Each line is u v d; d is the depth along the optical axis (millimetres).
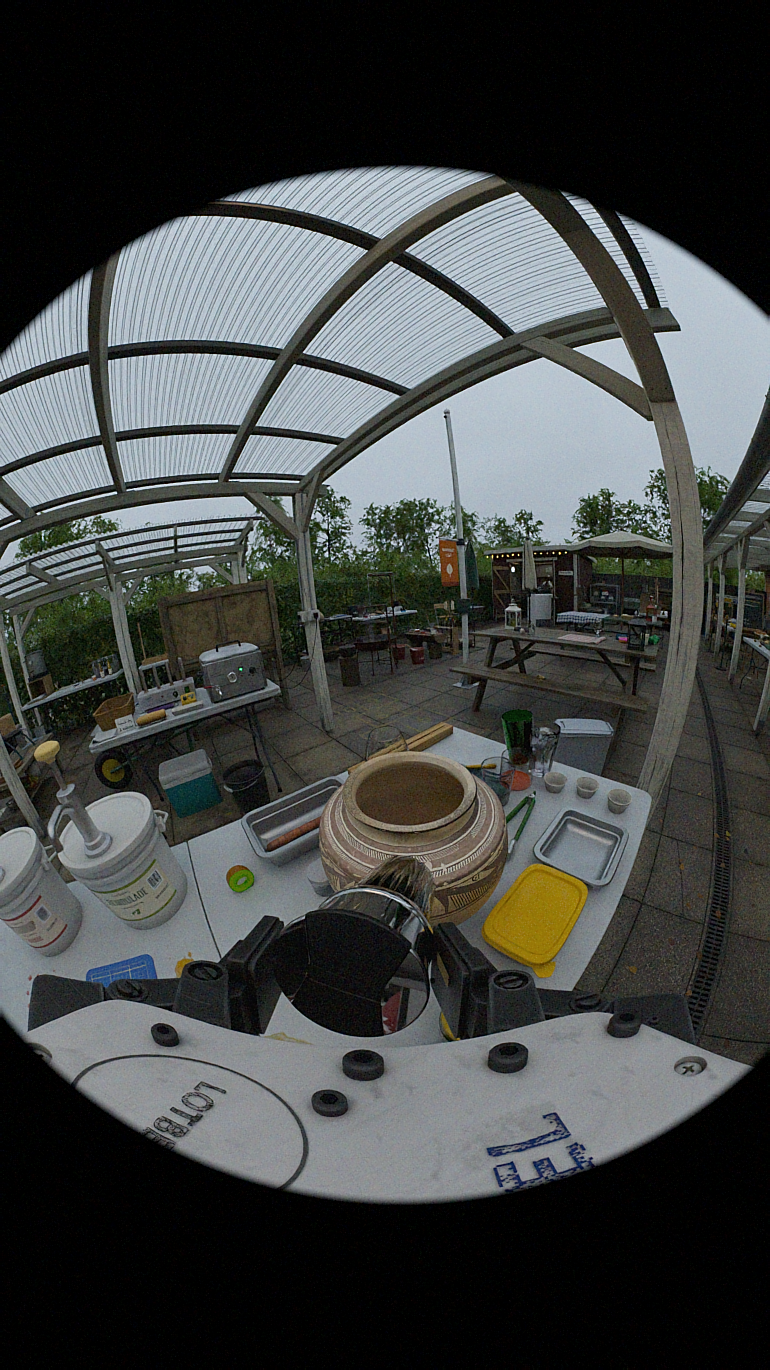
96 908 295
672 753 698
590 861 446
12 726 1221
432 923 285
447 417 2658
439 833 314
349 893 94
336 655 6198
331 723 2710
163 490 1367
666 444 450
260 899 429
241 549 3973
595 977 589
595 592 8545
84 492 1041
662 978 456
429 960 82
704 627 6364
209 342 495
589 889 389
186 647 2511
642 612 4980
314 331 550
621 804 524
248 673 1618
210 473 1674
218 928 353
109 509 1161
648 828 1188
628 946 653
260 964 55
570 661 4450
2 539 574
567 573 7745
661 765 732
